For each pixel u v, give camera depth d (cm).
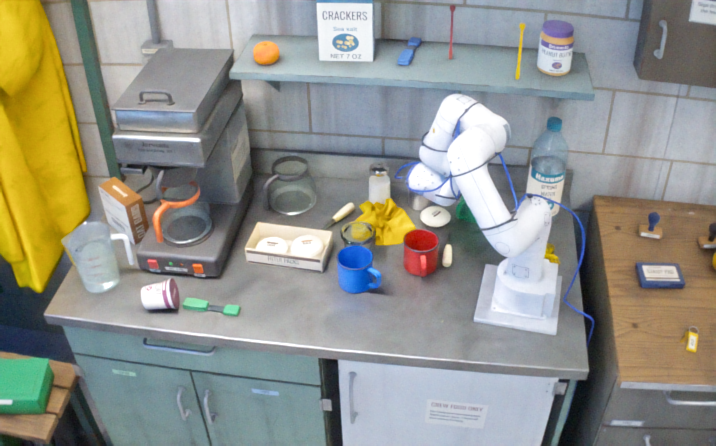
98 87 205.8
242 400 189.4
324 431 192.8
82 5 189.4
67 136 208.9
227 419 196.1
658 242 190.8
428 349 164.5
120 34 197.3
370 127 205.5
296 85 200.4
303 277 183.4
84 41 196.6
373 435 192.1
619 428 171.4
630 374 156.6
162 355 182.8
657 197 205.4
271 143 213.6
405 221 197.1
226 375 184.2
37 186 195.2
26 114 193.7
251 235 188.6
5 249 186.8
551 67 170.0
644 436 171.9
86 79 208.1
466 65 175.6
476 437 186.7
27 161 189.7
